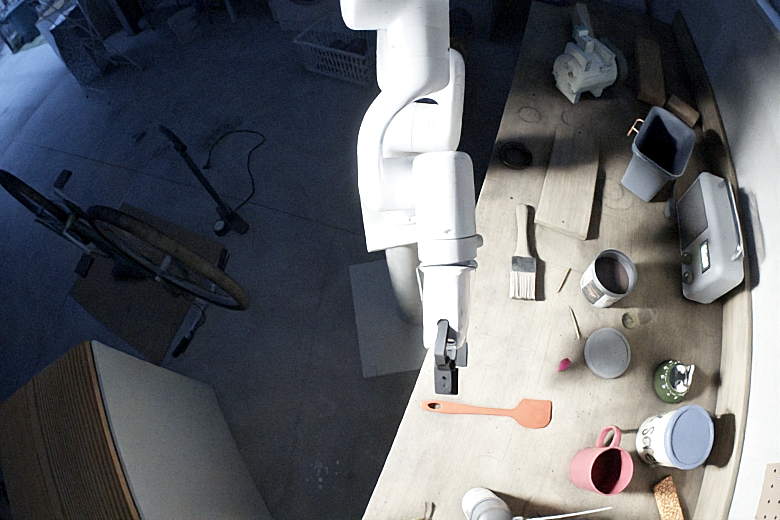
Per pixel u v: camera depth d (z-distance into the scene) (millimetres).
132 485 729
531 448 591
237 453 1424
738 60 664
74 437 766
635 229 748
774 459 346
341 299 1721
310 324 1683
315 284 1766
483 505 450
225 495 1121
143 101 2667
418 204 464
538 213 768
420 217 464
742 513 361
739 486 403
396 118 656
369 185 494
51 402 813
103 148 2476
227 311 1750
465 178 440
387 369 1553
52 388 833
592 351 643
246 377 1601
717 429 522
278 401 1544
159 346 1697
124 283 1883
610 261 669
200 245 1929
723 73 757
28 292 1960
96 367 875
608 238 746
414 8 413
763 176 568
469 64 2366
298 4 2458
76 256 2027
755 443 412
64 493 692
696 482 500
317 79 2437
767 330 482
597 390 618
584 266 726
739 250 510
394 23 433
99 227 1069
